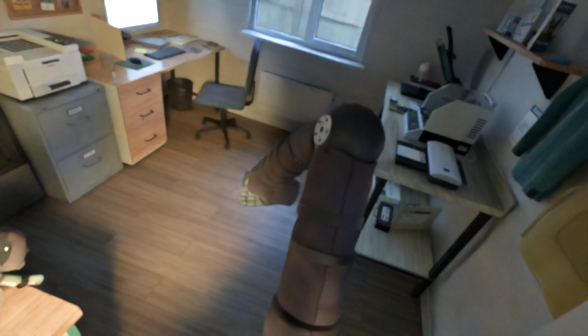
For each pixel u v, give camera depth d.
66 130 1.724
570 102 1.112
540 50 1.349
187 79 3.203
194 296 1.621
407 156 1.502
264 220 2.180
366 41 2.641
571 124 1.059
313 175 0.373
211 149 2.745
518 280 1.152
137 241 1.816
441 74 2.586
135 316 1.478
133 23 2.374
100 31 2.123
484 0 2.214
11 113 1.547
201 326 1.507
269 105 3.130
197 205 2.156
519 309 1.096
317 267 0.357
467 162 1.677
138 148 2.282
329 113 0.376
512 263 1.218
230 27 2.863
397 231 2.025
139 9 2.383
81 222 1.838
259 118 3.355
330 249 0.356
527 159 1.222
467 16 2.299
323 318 0.359
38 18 1.907
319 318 0.357
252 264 1.860
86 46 2.232
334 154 0.359
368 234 1.941
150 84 2.168
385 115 1.981
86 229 1.807
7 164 1.648
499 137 1.681
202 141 2.817
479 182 1.520
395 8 2.399
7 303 0.639
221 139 2.915
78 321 1.408
